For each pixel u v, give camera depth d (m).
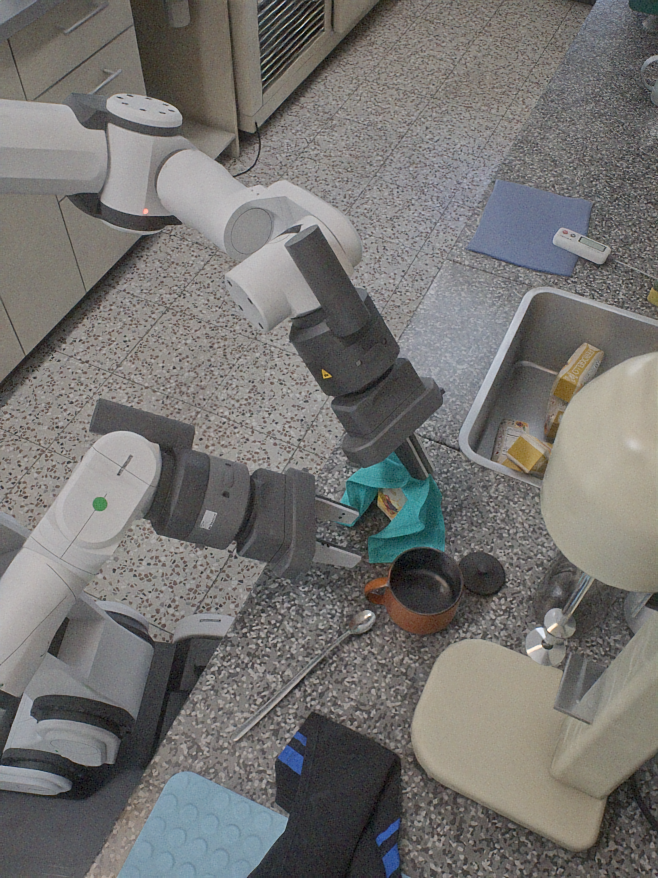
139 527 1.968
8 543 0.972
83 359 2.300
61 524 0.661
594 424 0.392
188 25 2.583
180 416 2.181
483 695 0.792
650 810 0.762
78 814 1.417
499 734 0.769
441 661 0.813
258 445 2.127
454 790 0.756
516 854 0.737
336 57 3.357
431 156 2.939
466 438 1.025
